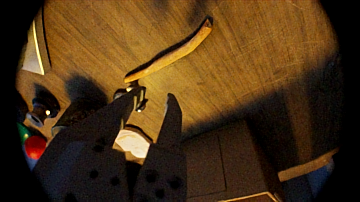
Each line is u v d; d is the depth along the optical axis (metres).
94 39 0.155
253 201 0.358
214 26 0.144
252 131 0.236
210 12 0.135
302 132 0.254
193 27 0.145
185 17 0.139
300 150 0.297
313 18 0.129
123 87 0.198
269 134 0.258
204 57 0.166
